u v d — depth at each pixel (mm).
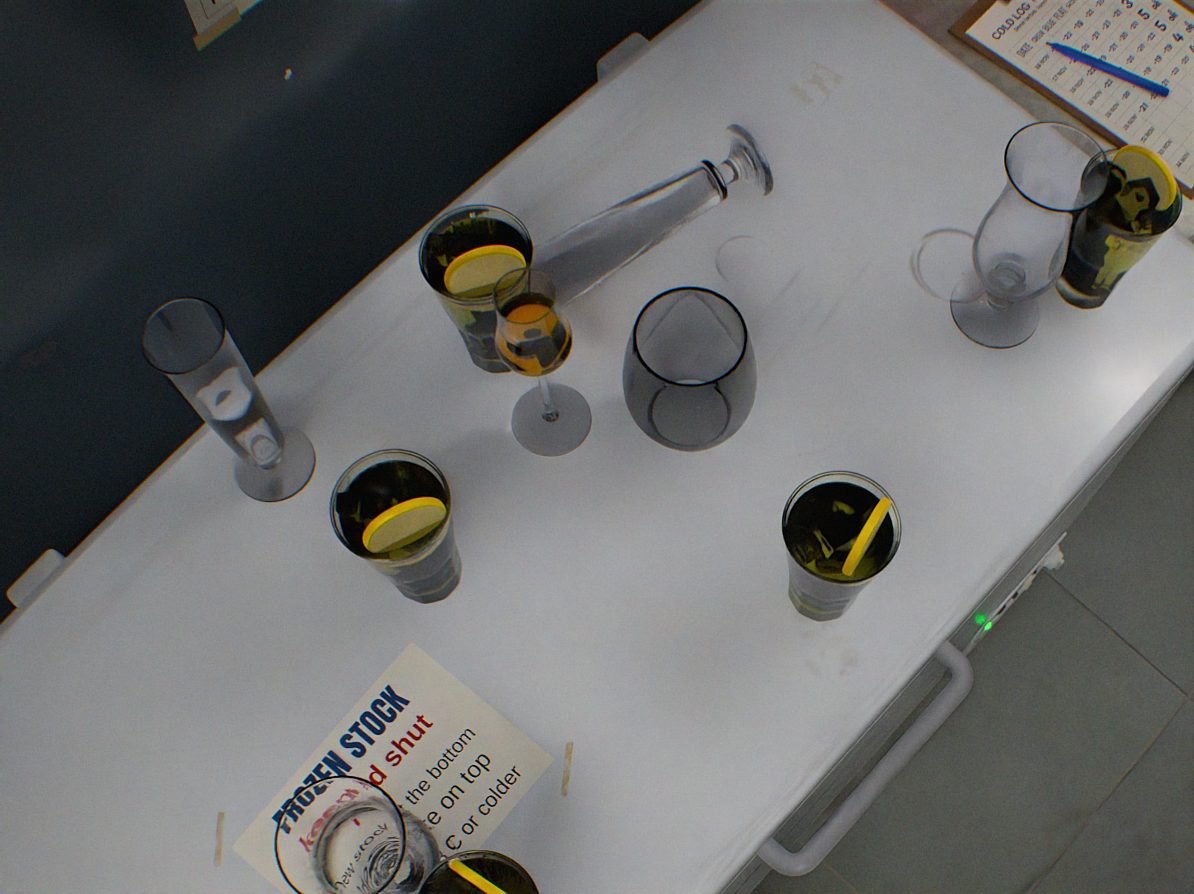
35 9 709
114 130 842
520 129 1271
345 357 1060
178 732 982
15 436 982
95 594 996
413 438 1051
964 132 1170
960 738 1941
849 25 1183
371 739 997
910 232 1140
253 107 942
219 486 1025
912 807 1912
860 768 1821
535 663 1024
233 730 987
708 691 1034
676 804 1013
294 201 1069
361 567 1024
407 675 1010
